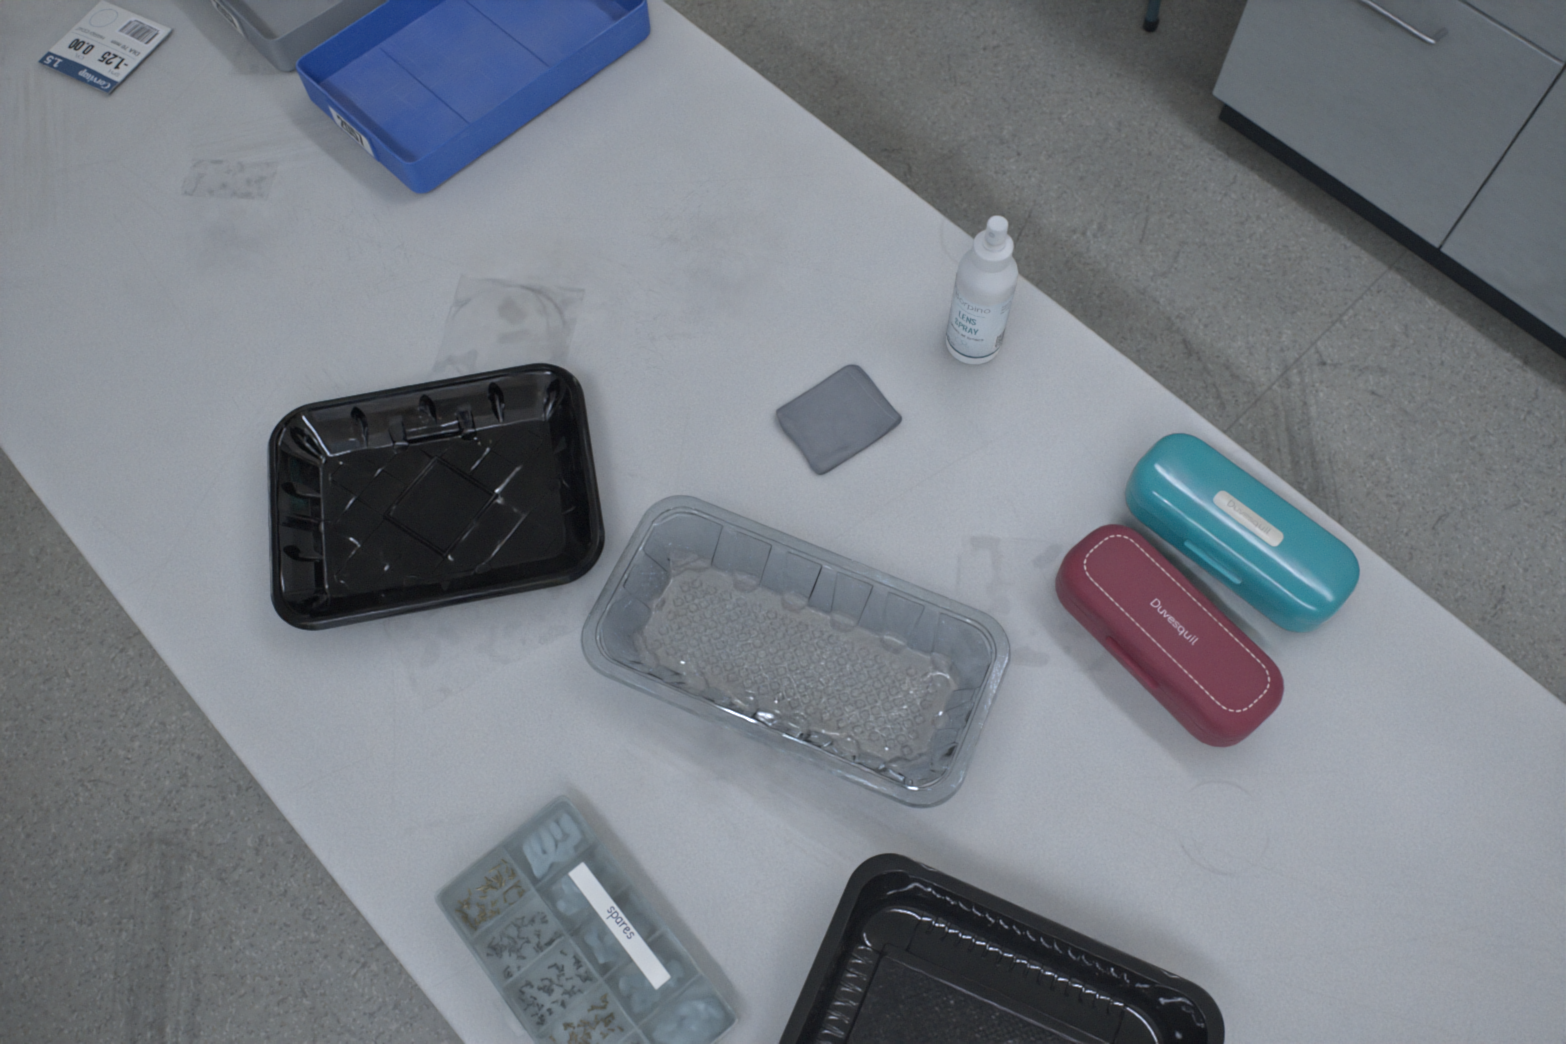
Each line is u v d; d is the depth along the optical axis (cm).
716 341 97.2
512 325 98.1
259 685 85.6
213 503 91.7
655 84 108.7
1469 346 202.9
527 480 91.8
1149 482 86.9
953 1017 75.8
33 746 176.5
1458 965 76.9
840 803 81.8
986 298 88.3
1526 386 199.5
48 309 99.3
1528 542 187.7
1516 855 79.7
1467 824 80.6
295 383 96.0
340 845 80.9
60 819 172.0
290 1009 161.2
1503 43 167.4
